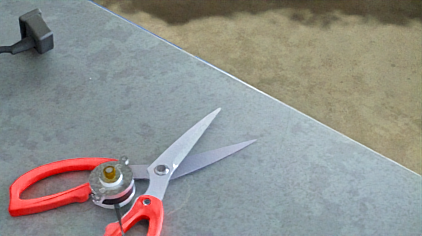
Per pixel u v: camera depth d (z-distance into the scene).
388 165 0.657
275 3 2.148
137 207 0.620
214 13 2.124
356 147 0.671
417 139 1.791
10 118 0.704
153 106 0.711
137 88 0.728
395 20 2.087
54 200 0.627
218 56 2.003
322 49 2.013
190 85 0.729
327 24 2.081
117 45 0.771
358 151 0.668
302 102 1.881
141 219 0.620
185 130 0.689
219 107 0.708
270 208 0.628
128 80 0.735
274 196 0.637
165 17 2.117
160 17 2.117
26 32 0.761
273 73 1.954
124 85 0.731
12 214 0.625
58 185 0.649
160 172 0.644
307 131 0.686
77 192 0.632
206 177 0.652
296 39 2.042
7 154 0.674
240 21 2.098
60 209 0.632
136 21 2.107
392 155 1.759
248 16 2.112
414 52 1.997
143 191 0.643
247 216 0.623
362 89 1.908
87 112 0.707
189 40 2.048
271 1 2.155
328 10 2.122
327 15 2.108
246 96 0.717
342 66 1.966
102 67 0.749
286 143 0.676
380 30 2.060
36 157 0.671
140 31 0.785
